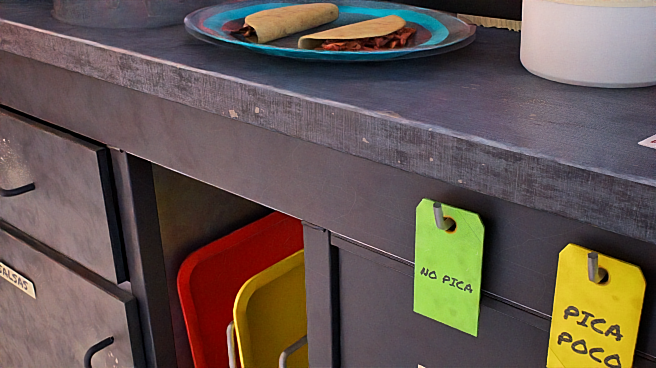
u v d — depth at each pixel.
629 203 0.379
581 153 0.401
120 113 0.733
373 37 0.588
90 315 0.898
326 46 0.574
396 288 0.570
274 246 0.981
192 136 0.665
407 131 0.460
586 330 0.441
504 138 0.425
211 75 0.570
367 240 0.559
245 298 0.796
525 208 0.457
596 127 0.437
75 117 0.795
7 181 0.937
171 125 0.681
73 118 0.799
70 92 0.784
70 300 0.923
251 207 0.940
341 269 0.606
